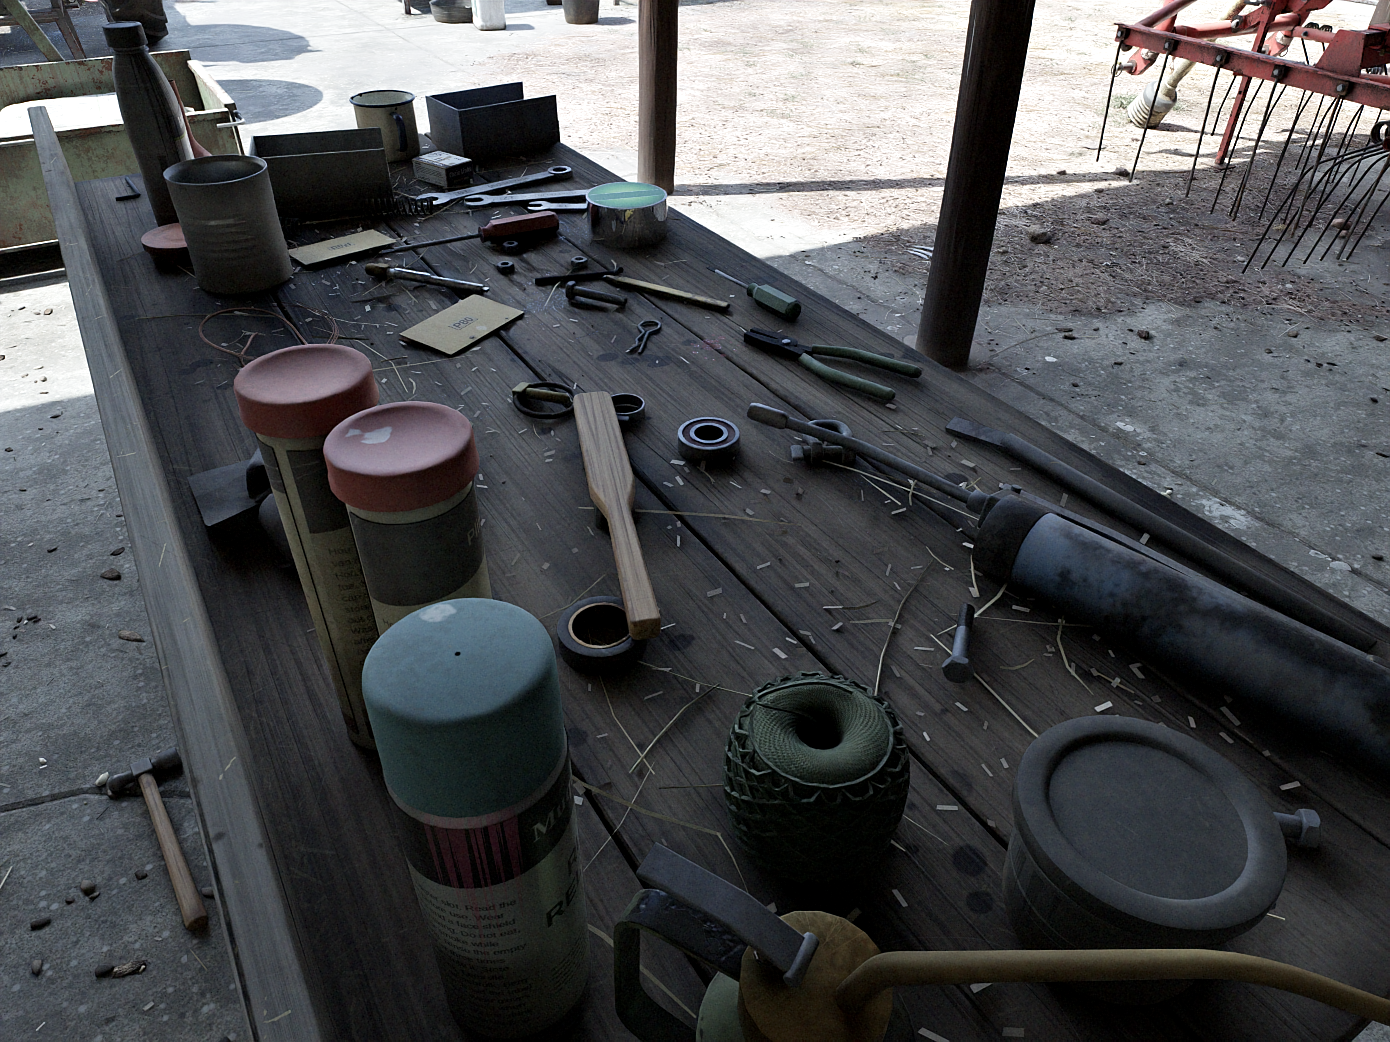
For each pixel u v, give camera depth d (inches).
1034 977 10.25
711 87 200.49
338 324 39.29
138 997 48.70
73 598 72.54
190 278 42.79
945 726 22.61
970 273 96.24
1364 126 181.59
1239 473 87.67
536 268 44.05
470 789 12.19
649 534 28.38
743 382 35.72
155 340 37.96
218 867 15.03
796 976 12.36
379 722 11.88
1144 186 152.21
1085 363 104.43
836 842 18.09
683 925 13.65
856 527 28.72
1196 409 96.79
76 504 82.03
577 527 28.61
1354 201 147.72
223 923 14.31
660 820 20.48
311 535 18.04
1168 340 109.08
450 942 14.52
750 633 25.08
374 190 49.60
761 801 18.12
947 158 162.77
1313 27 144.63
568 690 23.42
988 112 86.47
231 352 36.36
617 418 32.77
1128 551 24.43
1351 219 141.16
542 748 12.64
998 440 31.98
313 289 42.01
